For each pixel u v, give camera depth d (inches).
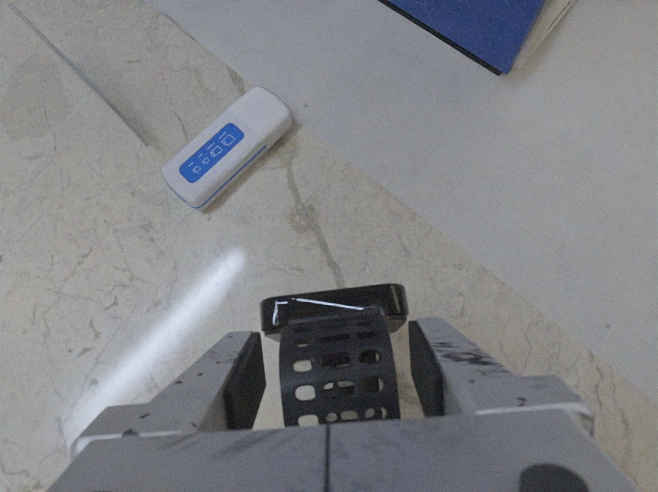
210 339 6.93
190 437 2.26
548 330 6.75
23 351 7.00
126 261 7.30
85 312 7.12
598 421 6.39
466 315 6.86
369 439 2.13
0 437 6.68
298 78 8.19
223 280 7.16
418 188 7.54
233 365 3.86
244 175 7.61
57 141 7.93
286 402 3.62
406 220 7.28
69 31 8.54
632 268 7.05
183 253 7.30
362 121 7.91
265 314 4.56
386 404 3.60
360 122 7.91
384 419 3.61
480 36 7.44
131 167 7.74
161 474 2.00
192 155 7.24
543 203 7.39
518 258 7.17
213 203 7.50
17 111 8.13
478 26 7.30
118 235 7.43
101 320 7.07
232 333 4.66
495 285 6.95
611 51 8.07
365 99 8.02
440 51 8.21
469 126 7.80
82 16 8.62
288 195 7.48
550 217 7.32
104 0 8.70
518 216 7.35
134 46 8.38
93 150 7.85
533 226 7.29
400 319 4.51
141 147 7.83
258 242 7.29
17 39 8.55
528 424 2.14
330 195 7.45
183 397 3.30
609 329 6.83
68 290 7.22
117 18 8.57
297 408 3.61
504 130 7.75
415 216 7.29
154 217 7.48
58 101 8.15
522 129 7.74
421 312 6.90
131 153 7.81
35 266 7.35
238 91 8.03
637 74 7.93
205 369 3.78
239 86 8.06
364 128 7.87
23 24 8.64
